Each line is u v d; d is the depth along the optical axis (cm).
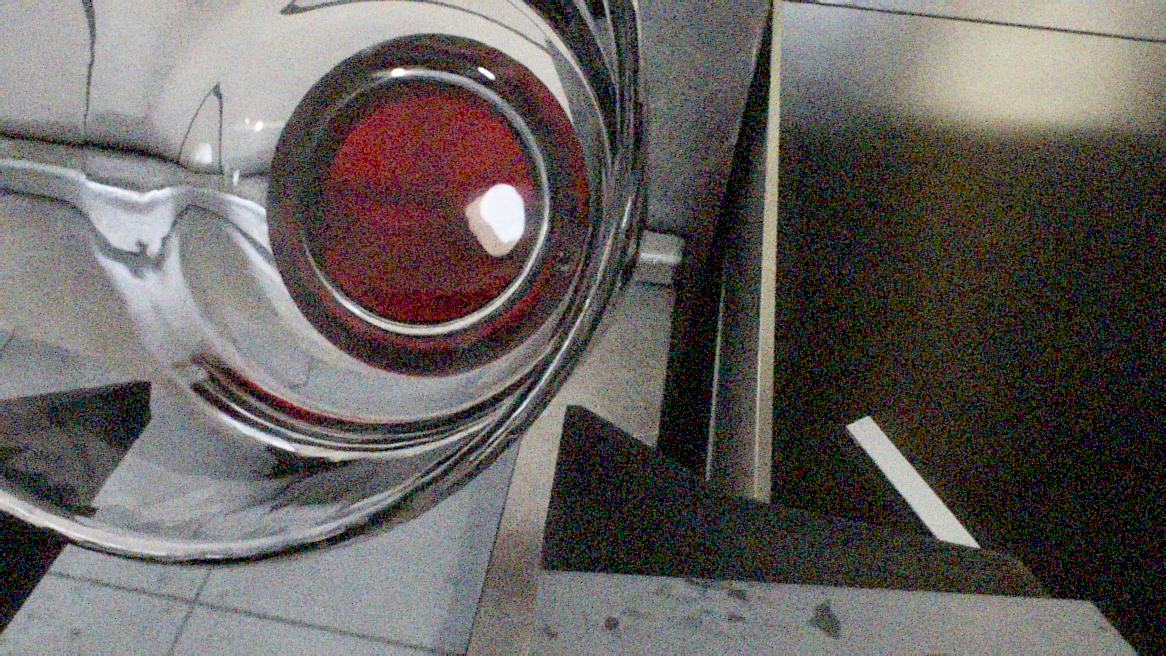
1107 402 22.0
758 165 22.5
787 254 25.5
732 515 6.5
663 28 22.3
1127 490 20.3
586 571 5.4
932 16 35.1
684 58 22.9
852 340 23.2
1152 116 30.6
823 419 21.5
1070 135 29.8
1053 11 34.0
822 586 5.0
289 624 20.9
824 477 20.3
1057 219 26.8
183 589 21.4
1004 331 23.6
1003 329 23.6
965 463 20.7
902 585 5.4
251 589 21.5
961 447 21.0
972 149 29.1
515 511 23.3
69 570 21.7
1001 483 20.3
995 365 22.8
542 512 23.3
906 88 31.5
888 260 25.4
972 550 5.9
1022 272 25.2
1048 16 34.2
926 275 25.0
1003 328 23.7
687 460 30.3
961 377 22.5
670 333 27.8
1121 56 33.3
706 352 29.3
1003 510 19.9
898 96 31.2
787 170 28.1
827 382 22.3
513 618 21.3
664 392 26.2
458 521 22.9
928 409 21.7
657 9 21.9
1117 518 19.8
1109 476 20.5
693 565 5.6
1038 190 27.7
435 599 21.4
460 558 22.2
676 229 28.6
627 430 25.1
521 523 23.0
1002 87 31.7
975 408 21.8
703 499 6.9
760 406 15.8
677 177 26.6
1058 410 21.8
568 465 7.8
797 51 33.1
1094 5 33.5
